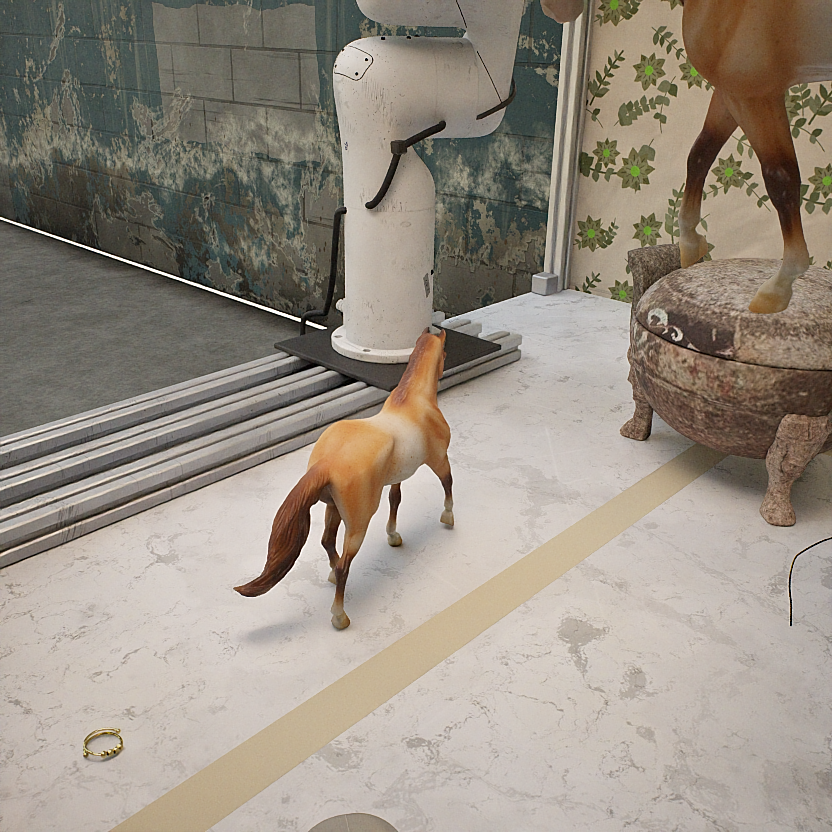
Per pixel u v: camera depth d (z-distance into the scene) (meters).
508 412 0.912
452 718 0.510
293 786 0.463
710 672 0.552
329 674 0.542
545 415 0.907
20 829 0.435
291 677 0.539
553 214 1.289
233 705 0.516
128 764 0.474
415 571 0.646
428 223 0.909
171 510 0.717
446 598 0.616
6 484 0.688
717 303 0.698
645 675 0.548
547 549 0.676
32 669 0.541
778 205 0.280
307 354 0.951
